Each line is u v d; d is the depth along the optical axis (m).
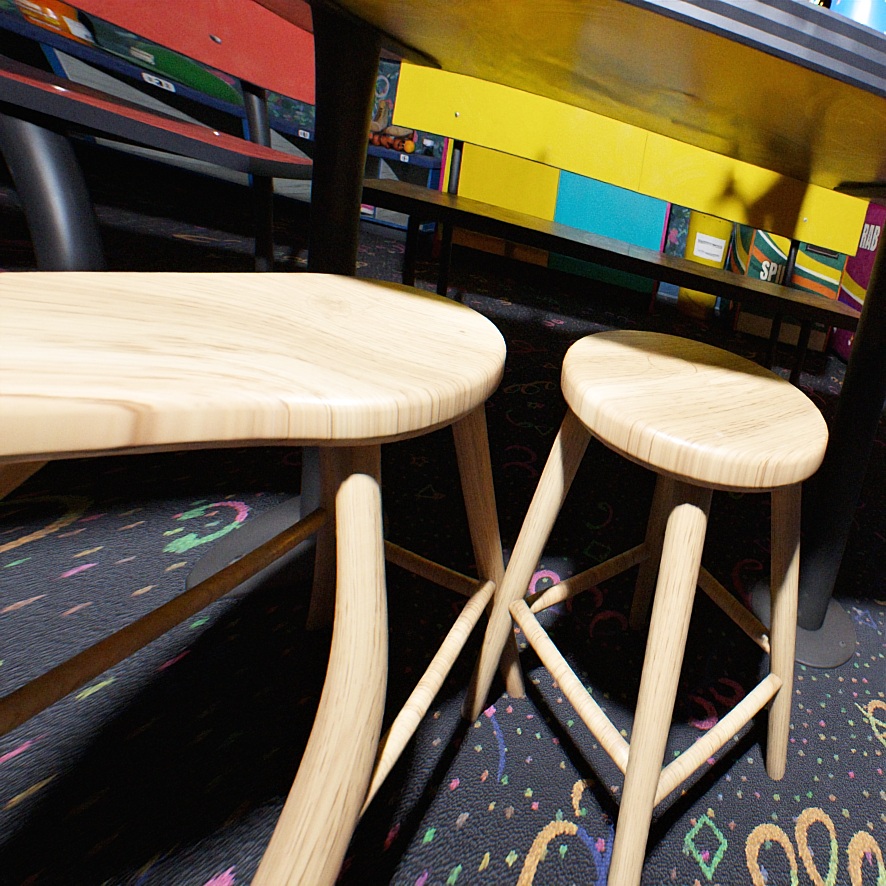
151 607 0.650
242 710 0.554
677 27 0.364
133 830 0.511
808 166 0.880
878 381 0.804
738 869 0.503
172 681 0.585
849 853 0.547
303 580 0.662
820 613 0.884
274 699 0.557
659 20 0.360
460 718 0.562
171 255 1.673
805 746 0.667
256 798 0.505
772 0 0.349
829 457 0.855
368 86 0.628
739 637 0.843
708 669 0.764
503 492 1.023
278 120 2.571
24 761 0.564
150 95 2.592
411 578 0.736
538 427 1.309
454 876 0.460
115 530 0.743
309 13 0.693
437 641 0.651
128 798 0.526
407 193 1.152
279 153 1.221
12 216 1.735
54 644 0.636
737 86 0.481
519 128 1.345
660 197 1.438
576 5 0.375
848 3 0.453
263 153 1.132
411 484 0.948
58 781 0.547
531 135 1.354
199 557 0.697
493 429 1.237
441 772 0.510
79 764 0.552
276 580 0.659
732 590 0.947
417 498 0.917
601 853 0.484
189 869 0.487
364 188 1.088
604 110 0.958
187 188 2.548
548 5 0.391
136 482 0.812
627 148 1.398
